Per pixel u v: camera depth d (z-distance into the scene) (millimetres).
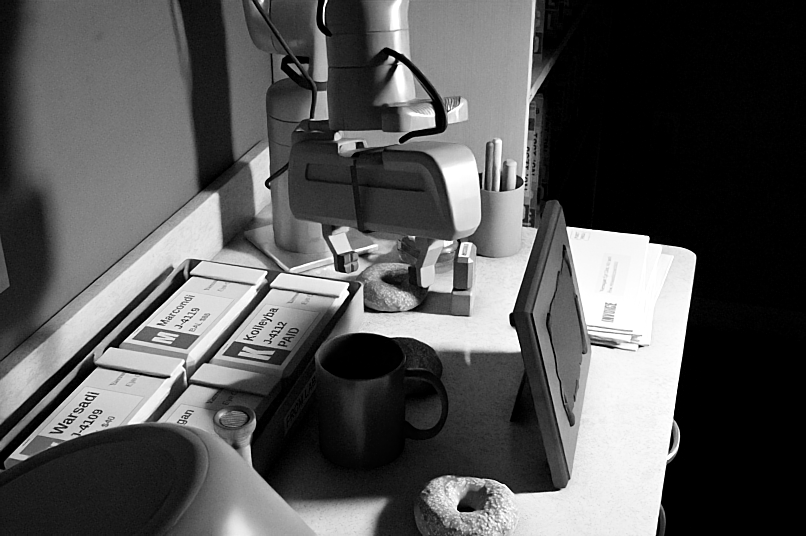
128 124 1143
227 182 1350
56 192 1033
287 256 1327
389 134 1477
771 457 2450
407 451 997
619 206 2875
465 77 1407
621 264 1290
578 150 2127
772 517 2268
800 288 2832
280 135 1268
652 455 993
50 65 995
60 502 390
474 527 868
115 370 1024
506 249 1341
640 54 2673
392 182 895
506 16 1354
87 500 386
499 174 1339
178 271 1212
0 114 935
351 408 941
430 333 1183
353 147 949
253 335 1082
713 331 2943
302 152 957
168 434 412
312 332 1089
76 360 1069
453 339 1172
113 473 399
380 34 864
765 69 2601
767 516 2271
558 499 937
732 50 2603
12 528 383
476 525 870
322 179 952
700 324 2952
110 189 1127
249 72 1417
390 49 867
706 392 2681
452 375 1110
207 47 1292
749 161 2716
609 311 1190
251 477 396
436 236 873
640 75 2697
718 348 2865
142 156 1181
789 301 2858
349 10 860
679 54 2645
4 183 954
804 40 2544
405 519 913
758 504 2305
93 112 1075
